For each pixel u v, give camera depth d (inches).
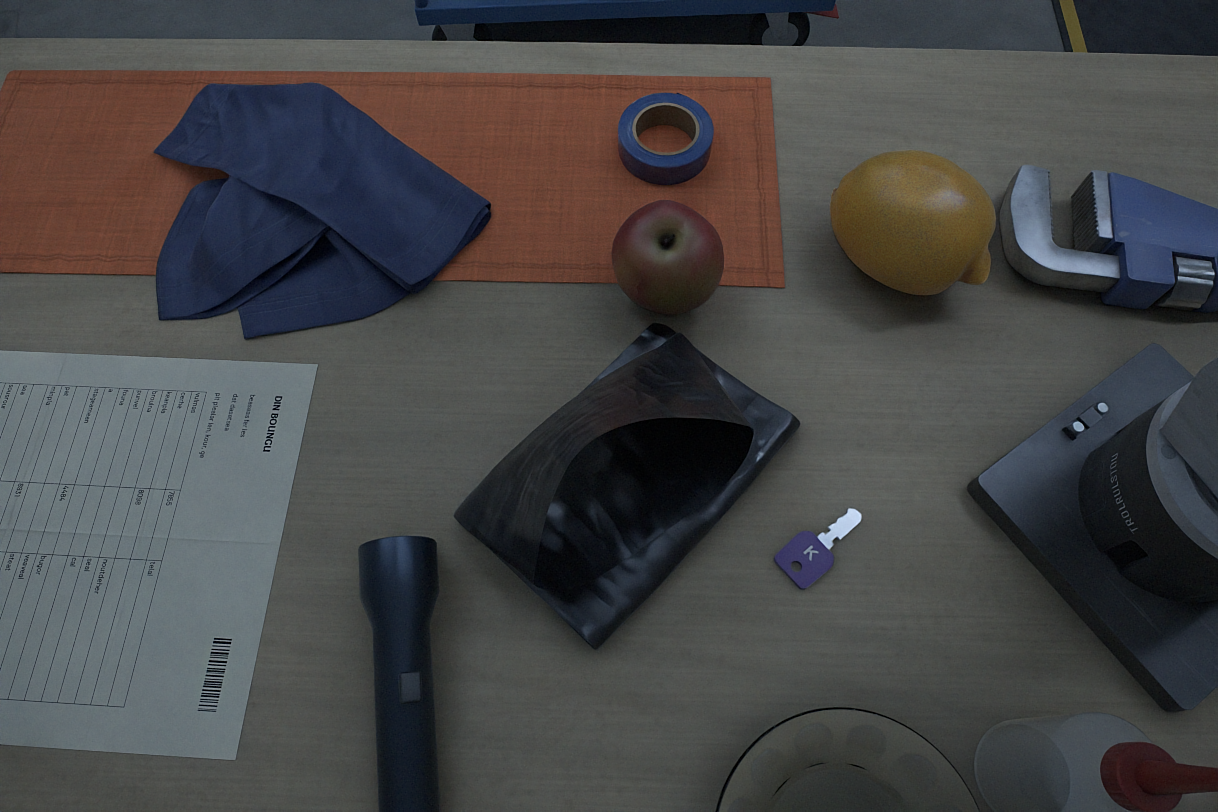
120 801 15.06
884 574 16.66
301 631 16.26
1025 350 18.64
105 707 15.69
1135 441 15.01
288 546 16.93
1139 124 21.21
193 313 18.96
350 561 16.81
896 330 18.85
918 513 17.16
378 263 18.48
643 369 17.08
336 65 22.08
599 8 61.09
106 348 18.75
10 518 17.17
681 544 16.35
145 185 20.49
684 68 21.98
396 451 17.74
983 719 15.57
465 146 20.92
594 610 15.84
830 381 18.36
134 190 20.43
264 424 17.98
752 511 17.19
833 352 18.64
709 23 69.65
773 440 17.19
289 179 19.08
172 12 70.48
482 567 16.75
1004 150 20.88
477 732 15.52
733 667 15.97
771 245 19.71
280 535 17.01
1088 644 16.10
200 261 18.88
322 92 20.57
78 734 15.50
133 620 16.34
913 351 18.64
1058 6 70.13
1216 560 13.83
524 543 15.06
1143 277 18.03
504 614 16.38
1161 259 18.20
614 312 19.06
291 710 15.68
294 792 15.12
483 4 60.55
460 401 18.20
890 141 21.00
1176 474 14.03
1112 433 17.20
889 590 16.54
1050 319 18.96
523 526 15.11
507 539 15.47
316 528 17.08
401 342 18.78
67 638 16.20
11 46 22.44
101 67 22.11
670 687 15.83
